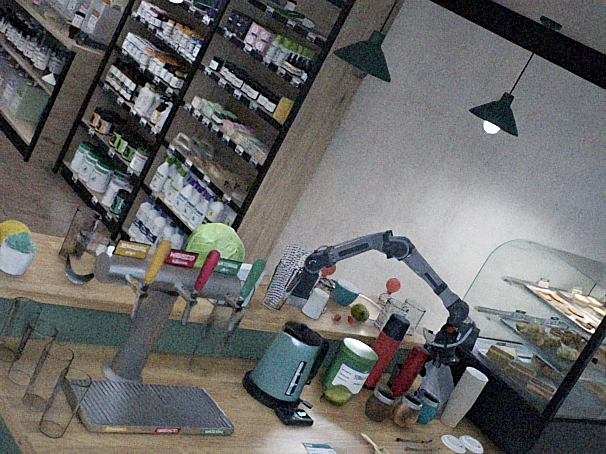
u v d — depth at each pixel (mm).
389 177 4917
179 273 2406
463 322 3116
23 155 6567
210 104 5670
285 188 5228
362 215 5002
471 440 3210
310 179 5315
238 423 2573
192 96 5748
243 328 2893
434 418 3262
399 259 3093
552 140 4287
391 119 4974
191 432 2396
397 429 3033
